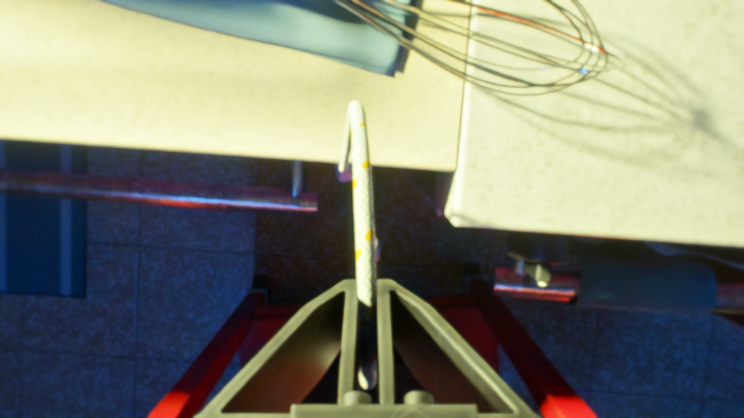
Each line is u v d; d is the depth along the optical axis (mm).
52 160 1222
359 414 78
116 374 1277
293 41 309
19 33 311
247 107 315
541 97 312
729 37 308
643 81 311
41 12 310
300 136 316
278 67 313
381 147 317
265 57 312
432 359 131
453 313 1033
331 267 1250
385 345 113
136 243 1246
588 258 464
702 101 312
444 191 364
